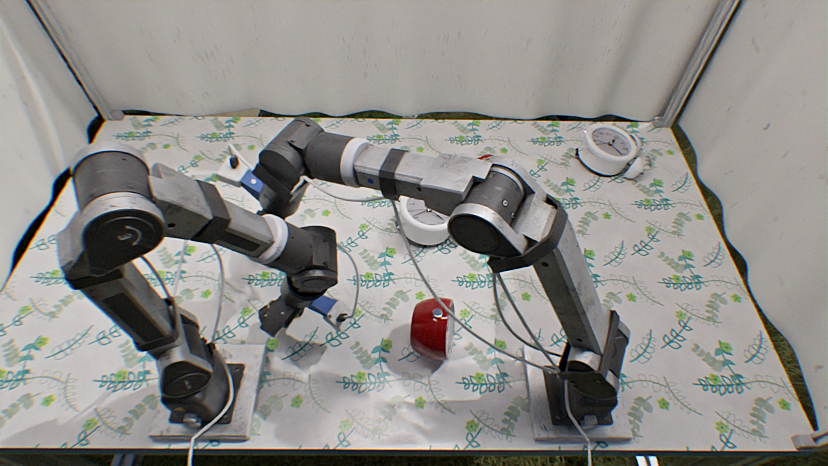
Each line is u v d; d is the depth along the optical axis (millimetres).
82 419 726
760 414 747
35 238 927
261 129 1127
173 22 974
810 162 761
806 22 771
